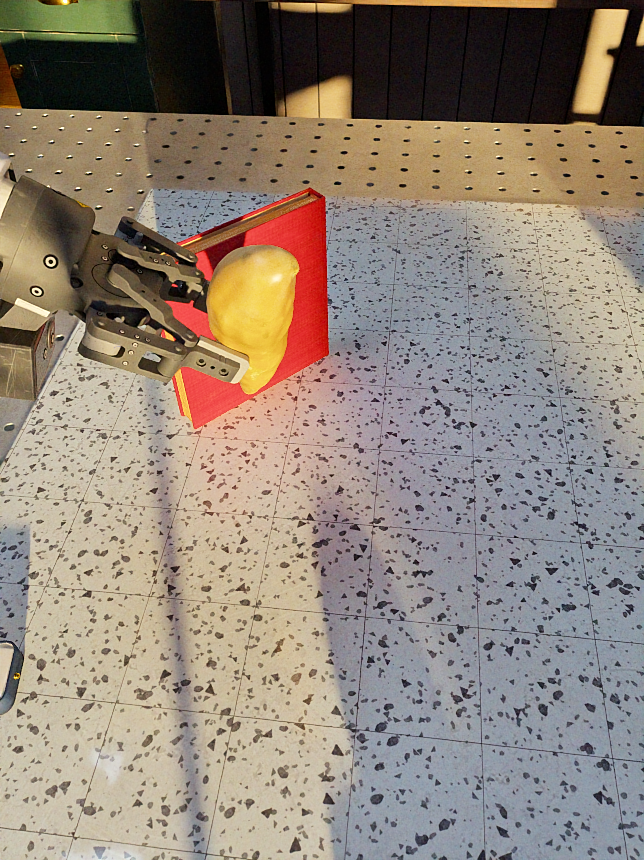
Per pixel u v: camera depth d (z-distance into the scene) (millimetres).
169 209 1108
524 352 868
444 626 630
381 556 679
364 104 2365
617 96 2237
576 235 1034
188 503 727
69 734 575
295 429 792
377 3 1558
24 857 517
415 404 813
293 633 629
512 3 1521
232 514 716
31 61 1912
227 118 1322
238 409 814
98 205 1126
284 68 2319
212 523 709
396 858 511
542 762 552
